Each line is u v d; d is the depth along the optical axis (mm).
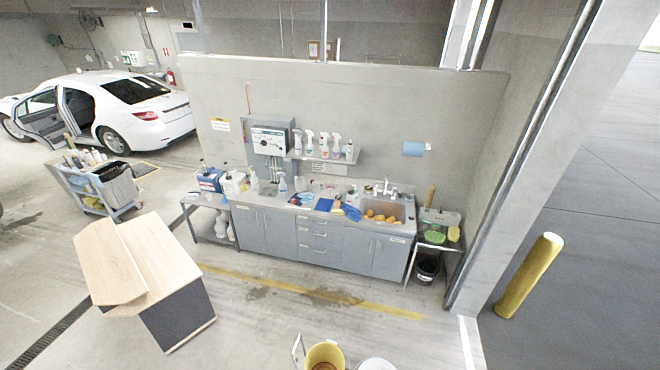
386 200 2876
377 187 2897
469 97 2340
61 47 9015
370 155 2876
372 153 2857
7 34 7931
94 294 1883
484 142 2515
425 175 2847
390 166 2889
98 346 2409
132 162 5363
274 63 2590
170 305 2148
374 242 2684
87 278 1994
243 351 2397
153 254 2378
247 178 3168
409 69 2335
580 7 1330
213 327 2575
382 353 2406
